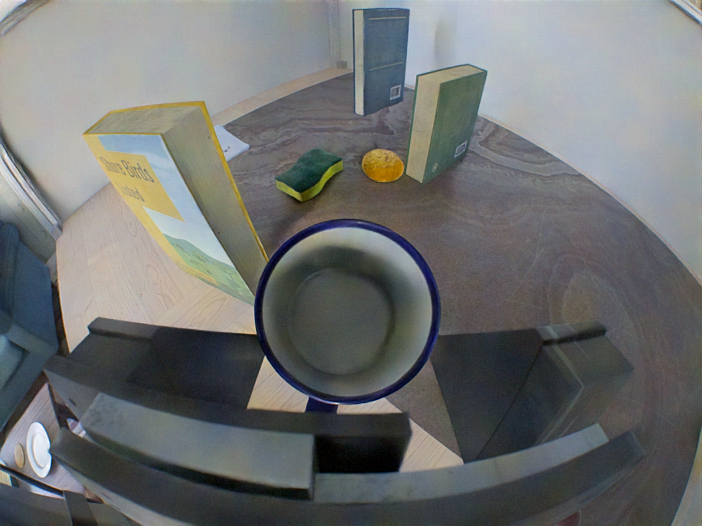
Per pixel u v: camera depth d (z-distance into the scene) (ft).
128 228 1.443
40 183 1.221
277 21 1.984
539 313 1.067
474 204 1.441
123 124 0.531
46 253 3.795
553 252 1.251
